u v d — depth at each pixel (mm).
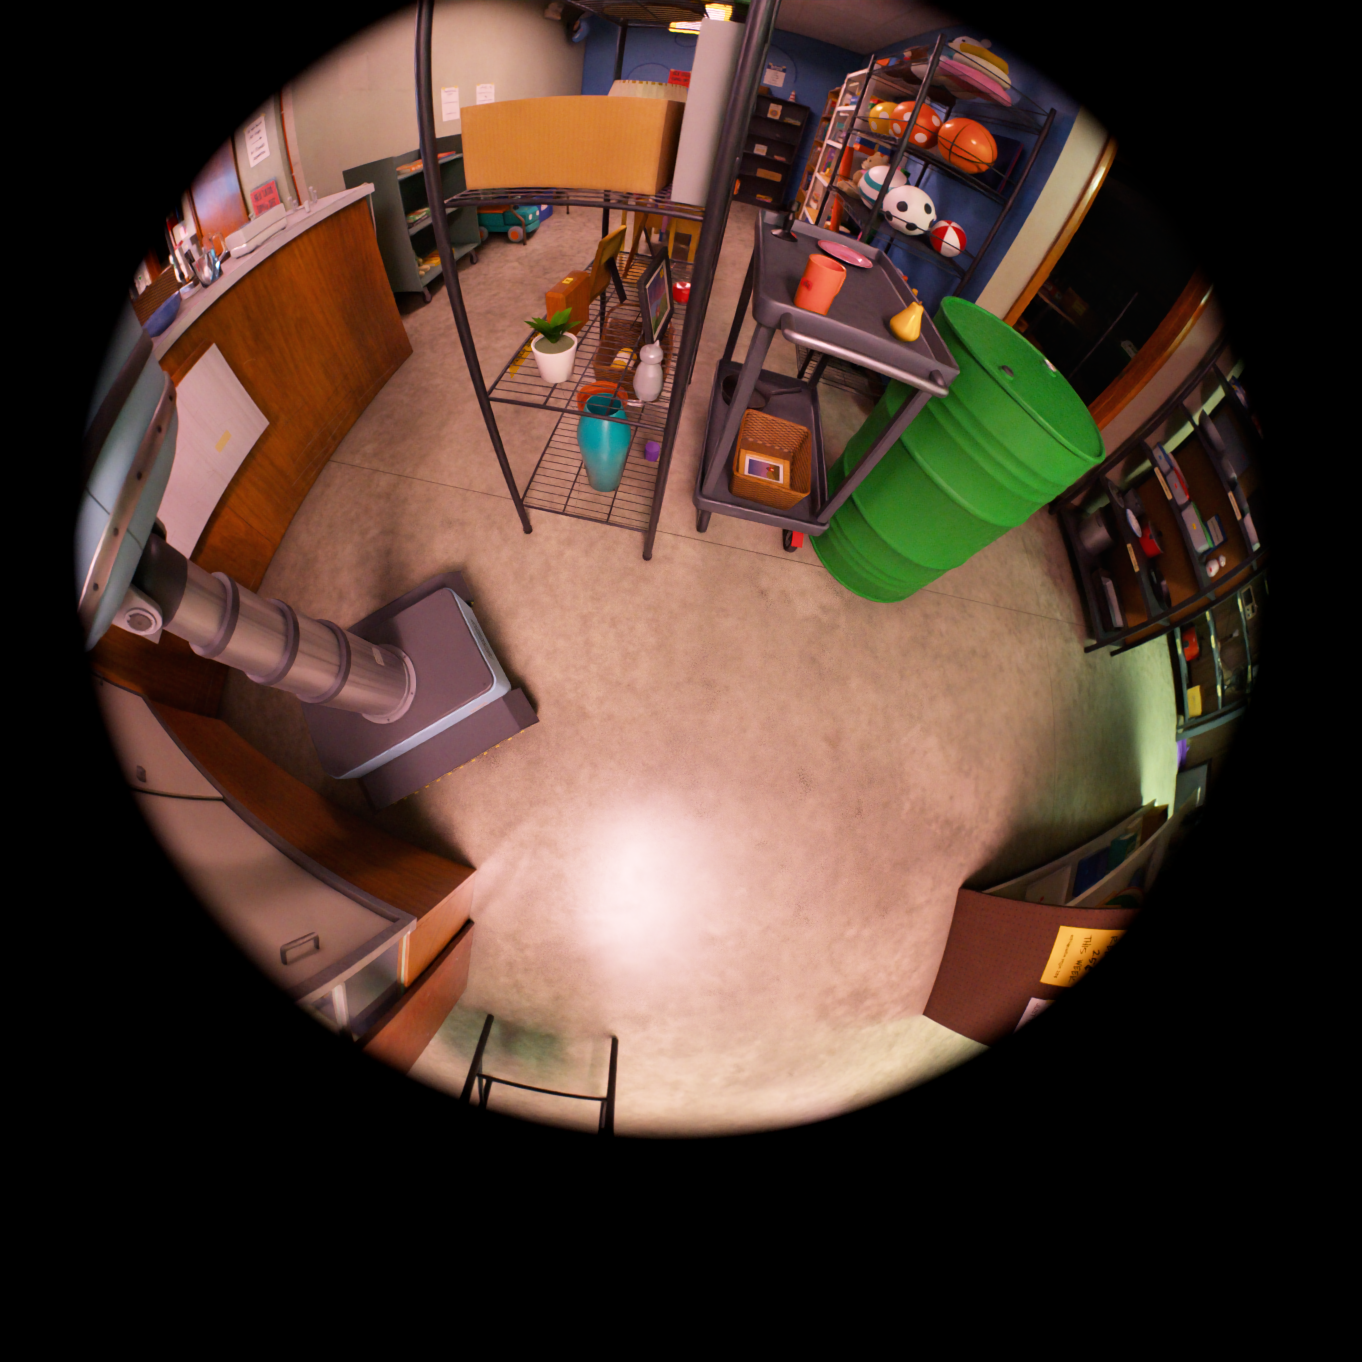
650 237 2514
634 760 967
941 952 663
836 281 590
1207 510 749
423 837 755
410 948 357
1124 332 2157
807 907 789
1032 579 1491
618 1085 378
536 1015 521
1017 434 604
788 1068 433
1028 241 760
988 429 651
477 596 1121
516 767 908
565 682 1044
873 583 1217
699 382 1727
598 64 2309
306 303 871
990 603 1379
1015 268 871
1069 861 695
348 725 673
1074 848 811
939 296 1298
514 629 1092
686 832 885
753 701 1088
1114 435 1224
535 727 970
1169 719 1156
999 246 870
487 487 1309
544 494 1327
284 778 668
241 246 505
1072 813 909
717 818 913
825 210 1919
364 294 1145
